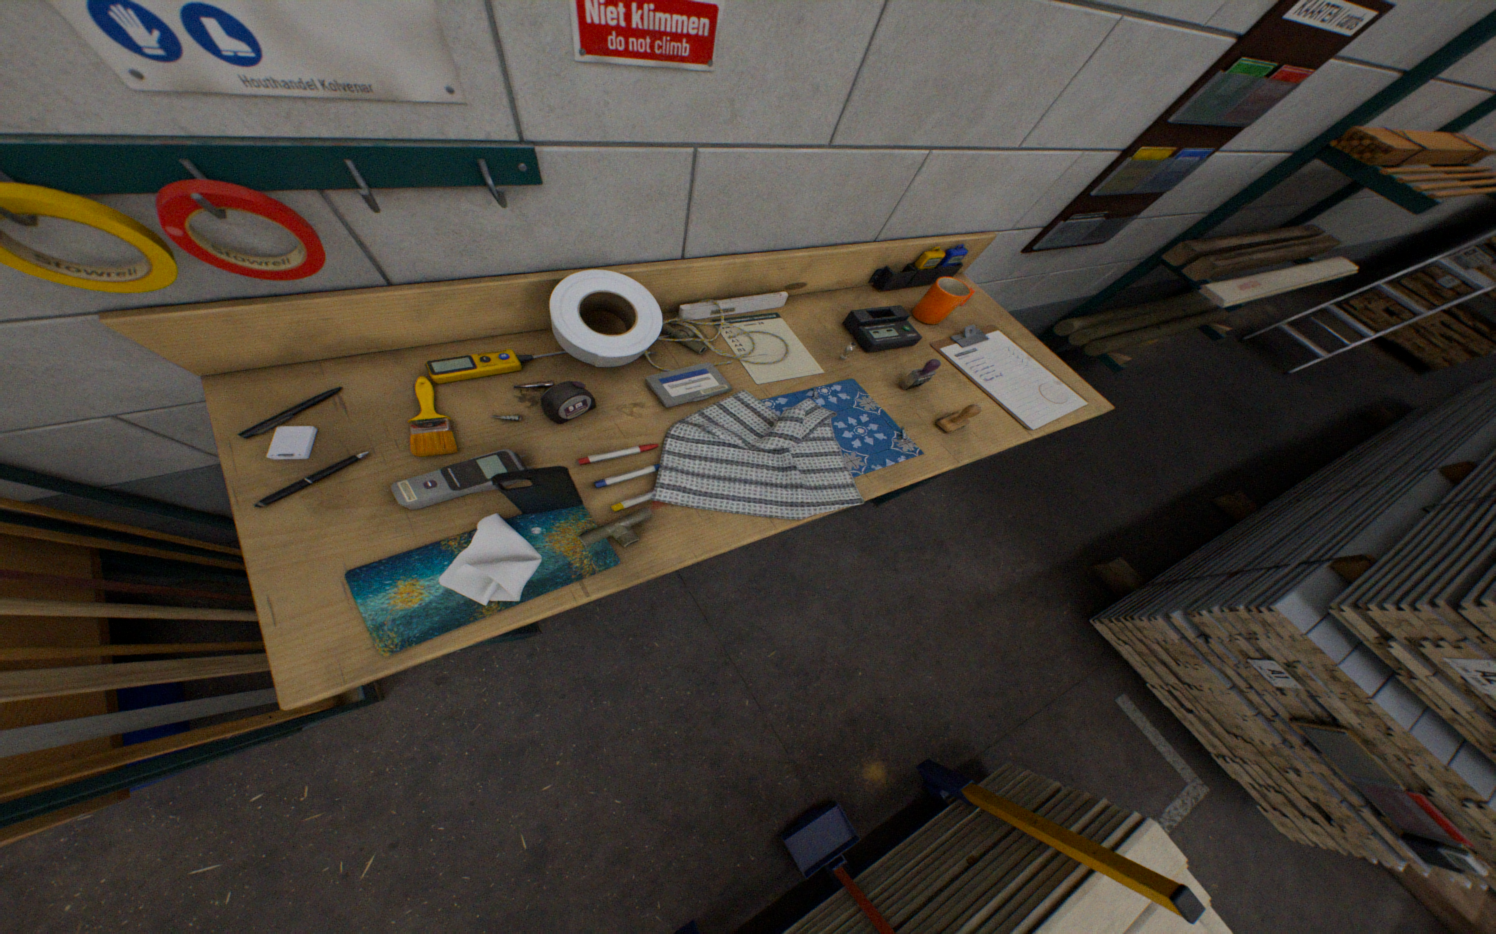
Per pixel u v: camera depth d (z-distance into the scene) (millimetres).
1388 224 2615
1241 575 1412
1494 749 929
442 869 1005
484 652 1230
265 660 915
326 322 572
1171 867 878
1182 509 2107
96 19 313
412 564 518
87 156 369
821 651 1424
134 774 573
